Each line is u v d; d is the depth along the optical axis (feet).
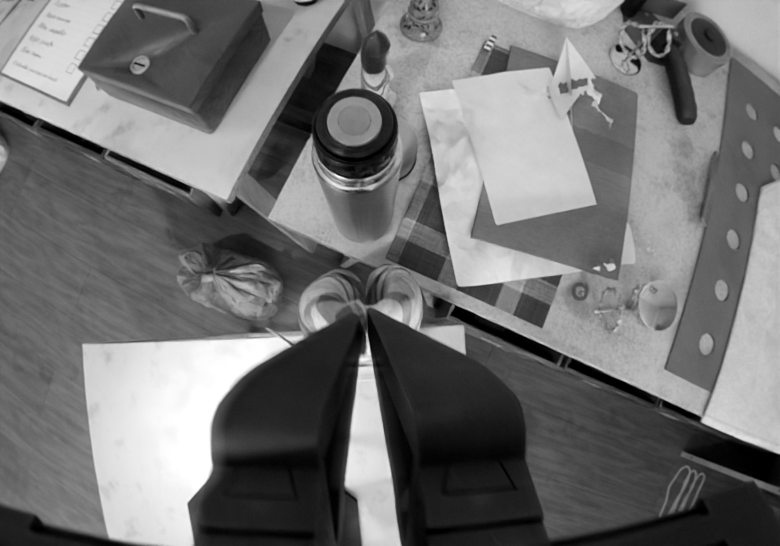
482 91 1.801
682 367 1.741
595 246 1.761
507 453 0.233
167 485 1.468
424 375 0.282
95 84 1.713
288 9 1.805
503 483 0.220
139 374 1.502
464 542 0.192
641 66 1.890
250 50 1.655
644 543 0.186
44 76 1.694
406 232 1.730
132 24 1.469
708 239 1.806
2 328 3.896
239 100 1.750
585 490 4.127
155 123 1.720
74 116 1.700
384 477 1.524
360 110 0.881
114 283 4.042
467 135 1.781
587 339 1.741
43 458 3.797
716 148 1.877
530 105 1.800
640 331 1.759
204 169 1.714
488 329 4.116
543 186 1.767
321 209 1.726
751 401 1.730
